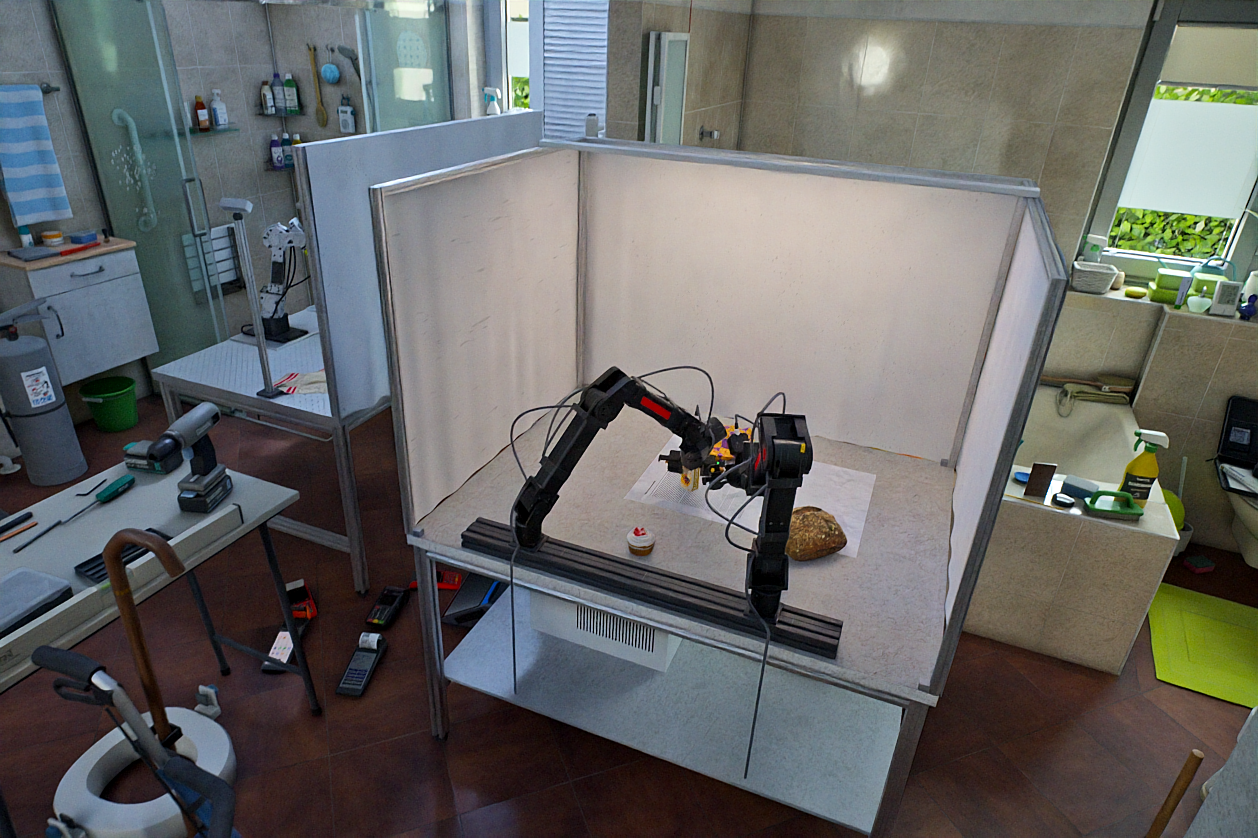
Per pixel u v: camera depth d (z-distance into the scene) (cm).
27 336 315.6
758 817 204.1
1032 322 138.7
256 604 269.5
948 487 218.7
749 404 247.8
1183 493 320.2
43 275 324.0
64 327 336.4
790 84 335.9
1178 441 313.1
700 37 280.8
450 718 229.0
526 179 207.9
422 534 188.4
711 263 233.6
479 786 209.0
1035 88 301.4
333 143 212.2
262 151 444.3
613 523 196.4
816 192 213.8
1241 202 304.7
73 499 185.3
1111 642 252.2
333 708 230.5
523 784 210.1
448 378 192.3
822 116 335.9
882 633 164.0
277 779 208.5
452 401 196.2
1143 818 208.3
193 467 182.0
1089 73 292.8
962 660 258.8
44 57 332.4
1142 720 238.7
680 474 219.2
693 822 202.1
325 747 218.2
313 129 446.9
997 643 266.8
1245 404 296.1
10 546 168.4
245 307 456.8
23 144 324.0
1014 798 212.3
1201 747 230.4
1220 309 292.6
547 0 318.8
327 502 327.4
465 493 206.1
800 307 228.6
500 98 406.9
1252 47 284.2
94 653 246.3
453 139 262.1
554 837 196.8
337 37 416.3
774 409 245.3
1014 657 261.0
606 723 200.9
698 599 165.3
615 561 176.6
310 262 219.3
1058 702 243.9
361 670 240.4
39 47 329.8
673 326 247.5
